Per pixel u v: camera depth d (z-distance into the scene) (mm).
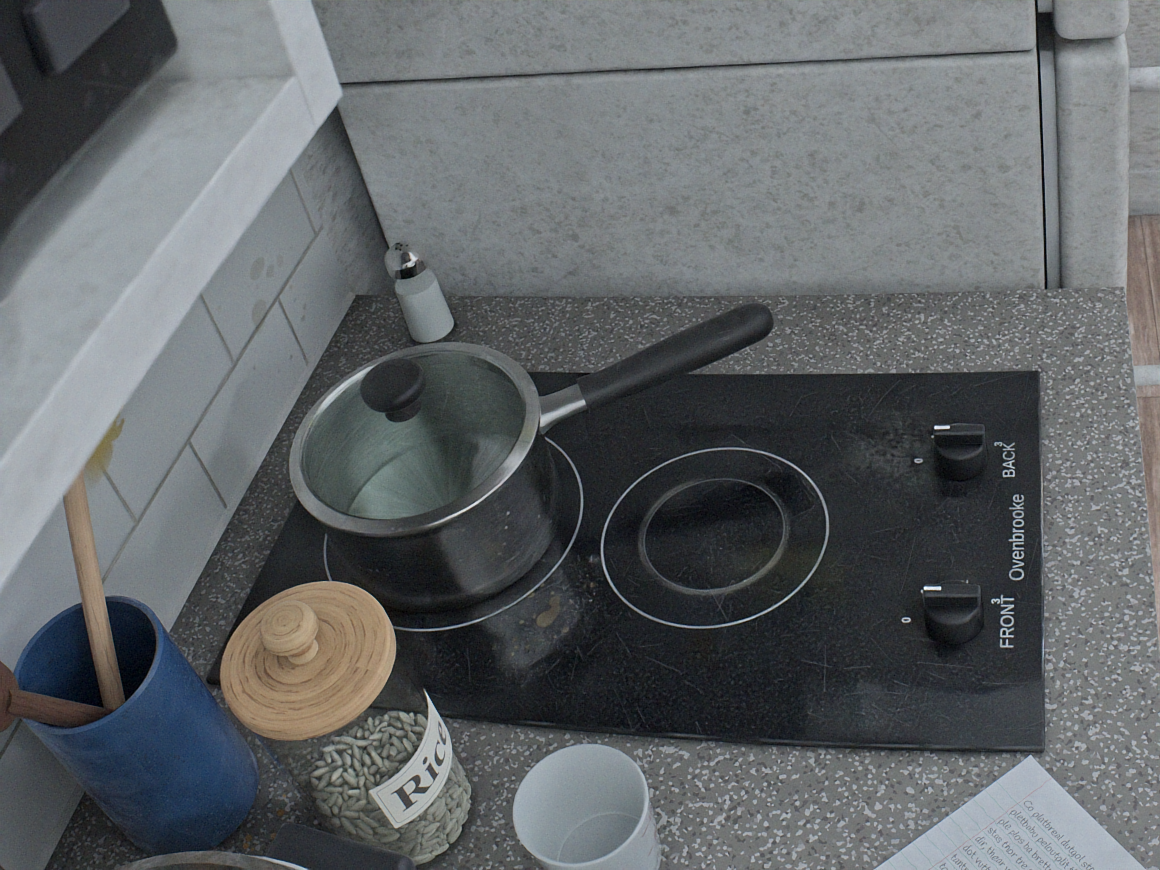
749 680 702
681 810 641
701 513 815
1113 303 934
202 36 325
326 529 759
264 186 309
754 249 1011
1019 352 906
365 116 1001
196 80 333
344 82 988
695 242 1016
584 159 990
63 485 229
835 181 966
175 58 331
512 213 1029
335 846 523
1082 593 725
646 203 1003
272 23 320
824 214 983
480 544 752
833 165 959
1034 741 641
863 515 795
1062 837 596
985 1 871
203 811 626
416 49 960
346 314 1049
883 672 694
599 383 817
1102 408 848
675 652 725
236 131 306
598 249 1035
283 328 962
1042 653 688
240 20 321
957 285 1001
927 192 959
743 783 651
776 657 713
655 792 652
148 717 590
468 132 993
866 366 918
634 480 847
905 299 973
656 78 942
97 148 309
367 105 995
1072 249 969
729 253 1017
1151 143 2348
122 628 652
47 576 680
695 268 1030
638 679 711
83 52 276
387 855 518
